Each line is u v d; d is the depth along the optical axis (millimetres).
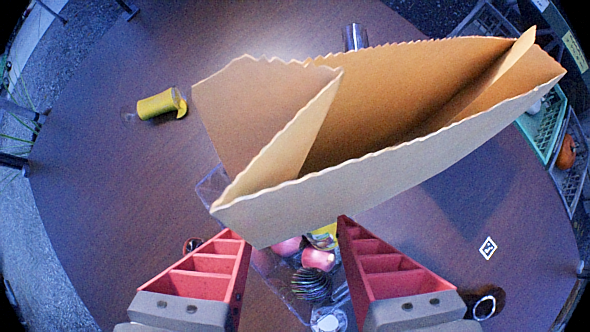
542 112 728
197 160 625
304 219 122
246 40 652
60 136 698
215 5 681
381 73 123
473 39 113
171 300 89
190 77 656
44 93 1656
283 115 90
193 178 620
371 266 124
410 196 565
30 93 1717
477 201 544
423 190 563
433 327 74
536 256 499
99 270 621
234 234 152
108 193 644
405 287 111
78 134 685
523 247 511
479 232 535
